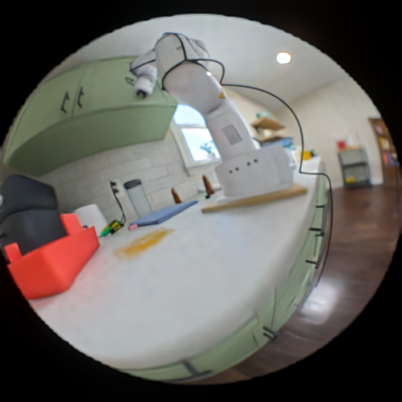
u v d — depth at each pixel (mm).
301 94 1141
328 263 474
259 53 406
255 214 114
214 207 188
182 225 168
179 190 683
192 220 178
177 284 52
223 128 174
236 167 168
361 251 291
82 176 420
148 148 602
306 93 1056
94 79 178
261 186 156
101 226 319
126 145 536
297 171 299
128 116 330
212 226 125
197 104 156
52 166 298
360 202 682
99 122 279
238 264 54
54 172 327
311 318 198
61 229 239
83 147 352
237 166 167
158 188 622
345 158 1104
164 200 635
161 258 87
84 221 273
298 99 1293
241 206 162
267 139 1172
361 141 619
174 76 95
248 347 106
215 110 181
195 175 757
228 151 186
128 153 545
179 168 692
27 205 103
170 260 80
